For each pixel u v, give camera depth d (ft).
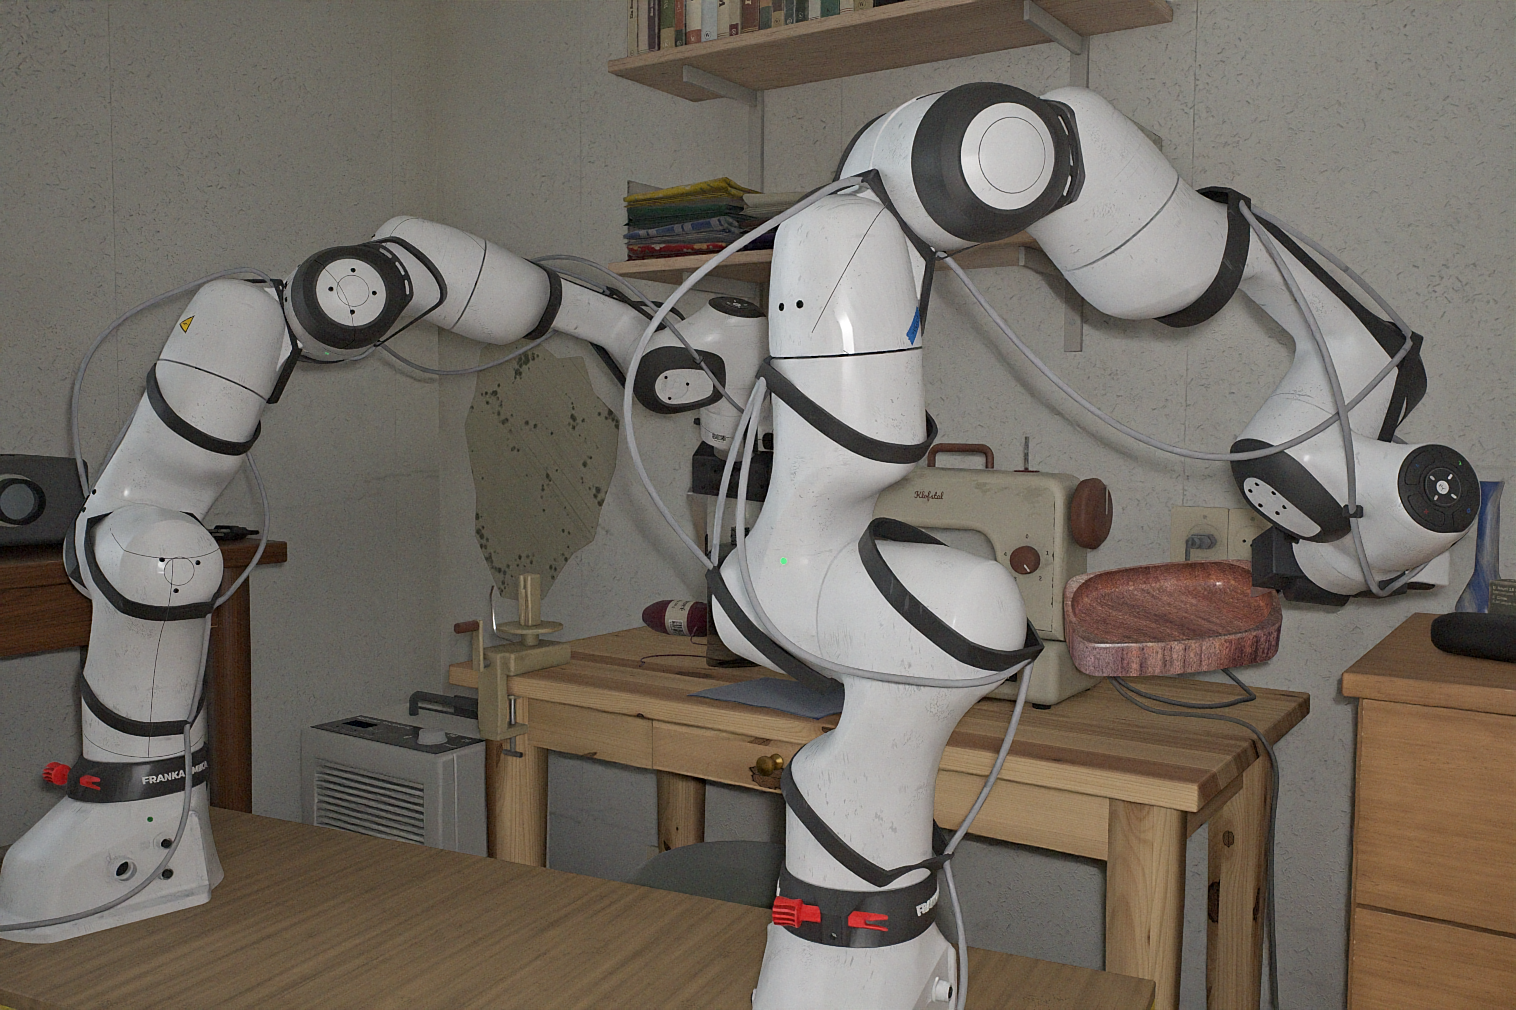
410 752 6.517
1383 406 3.377
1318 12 5.162
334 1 7.384
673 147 7.009
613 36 7.205
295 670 7.360
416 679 8.103
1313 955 5.358
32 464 4.849
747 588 2.814
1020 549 4.943
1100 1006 3.443
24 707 6.119
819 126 6.487
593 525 7.469
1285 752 5.379
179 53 6.621
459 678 5.672
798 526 3.026
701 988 3.536
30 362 6.073
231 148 6.887
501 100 7.714
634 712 5.114
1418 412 5.034
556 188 7.503
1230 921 5.161
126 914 3.963
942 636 2.809
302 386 7.318
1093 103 3.019
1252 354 5.371
